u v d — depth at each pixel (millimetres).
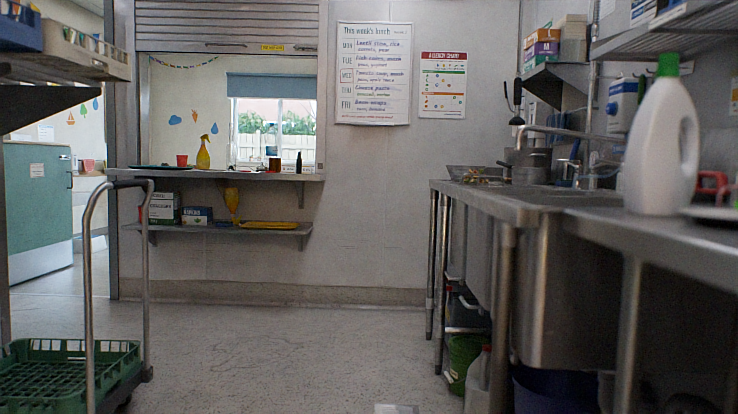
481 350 2100
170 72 7349
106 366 1992
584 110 2398
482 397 1916
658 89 879
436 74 3256
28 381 1845
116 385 1832
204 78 7349
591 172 2007
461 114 3278
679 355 1079
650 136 870
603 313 1072
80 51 1585
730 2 1131
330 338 2810
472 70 3256
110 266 3411
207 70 7337
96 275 4118
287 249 3391
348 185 3342
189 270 3416
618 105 1879
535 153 2444
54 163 4146
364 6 3229
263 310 3295
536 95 2696
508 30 3228
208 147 7445
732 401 1145
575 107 2510
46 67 1632
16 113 1919
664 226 718
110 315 3099
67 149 4324
